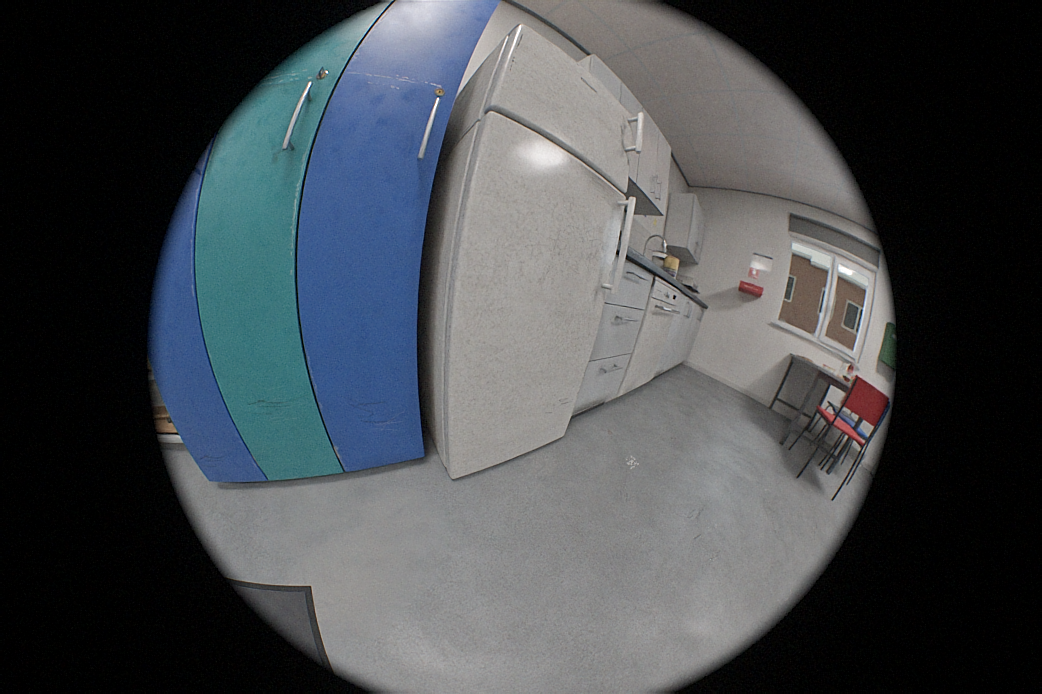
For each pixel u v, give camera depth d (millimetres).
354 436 502
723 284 2108
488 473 744
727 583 263
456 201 419
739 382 2018
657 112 1087
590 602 327
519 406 684
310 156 216
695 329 2318
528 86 285
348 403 467
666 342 1576
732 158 1141
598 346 919
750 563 289
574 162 446
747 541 383
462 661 156
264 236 218
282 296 291
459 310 448
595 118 409
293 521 310
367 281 405
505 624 266
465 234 391
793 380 1387
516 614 295
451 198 449
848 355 721
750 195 1479
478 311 476
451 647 186
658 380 1920
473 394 557
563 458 877
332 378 422
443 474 694
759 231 1537
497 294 487
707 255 2220
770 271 1538
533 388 689
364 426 514
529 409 720
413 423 612
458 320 456
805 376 1245
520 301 531
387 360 500
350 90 170
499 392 609
